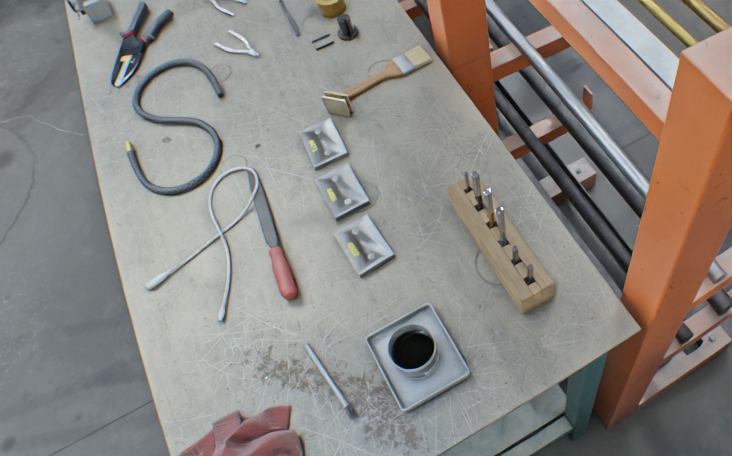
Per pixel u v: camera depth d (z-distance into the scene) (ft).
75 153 7.646
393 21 4.639
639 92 2.563
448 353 3.259
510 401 3.131
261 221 3.657
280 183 3.853
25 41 8.865
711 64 1.939
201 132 4.083
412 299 3.435
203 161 3.950
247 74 4.368
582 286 3.477
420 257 3.576
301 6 4.756
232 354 3.246
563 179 5.597
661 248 2.809
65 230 7.004
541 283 3.287
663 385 5.808
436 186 3.838
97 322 6.368
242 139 4.046
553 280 3.498
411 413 3.094
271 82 4.321
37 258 6.792
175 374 3.176
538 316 3.383
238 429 2.878
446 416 3.088
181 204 3.769
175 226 3.682
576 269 3.534
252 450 2.814
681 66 2.008
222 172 3.901
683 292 3.254
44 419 5.778
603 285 3.480
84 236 6.960
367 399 3.130
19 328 6.310
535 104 8.008
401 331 3.174
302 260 3.562
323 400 3.122
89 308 6.456
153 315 3.360
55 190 7.325
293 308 3.399
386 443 3.009
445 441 3.019
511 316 3.383
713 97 1.934
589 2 3.523
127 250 3.587
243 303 3.411
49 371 6.052
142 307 3.385
